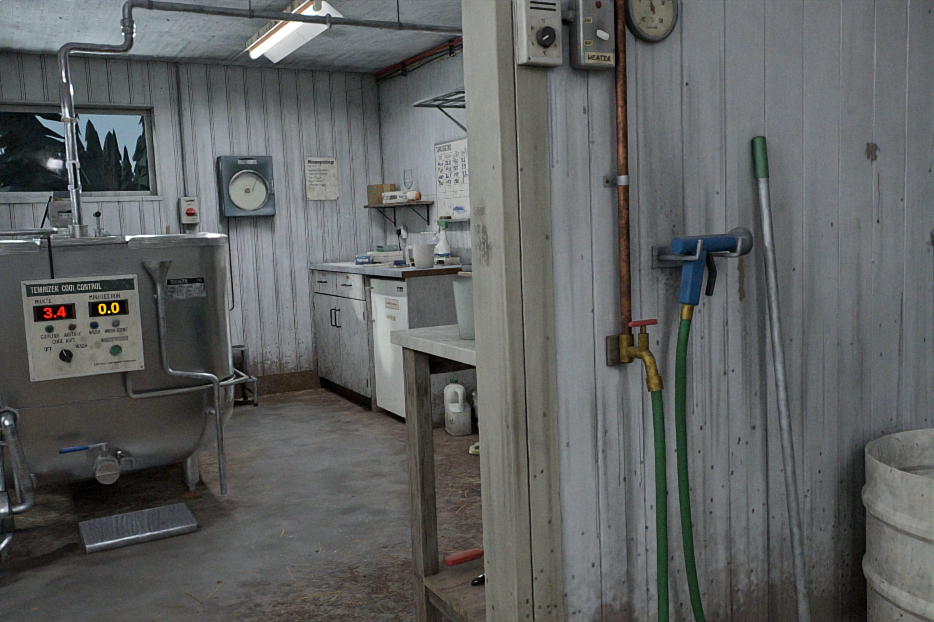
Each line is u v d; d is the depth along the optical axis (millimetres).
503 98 1567
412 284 4671
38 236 3702
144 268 3382
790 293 1969
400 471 3989
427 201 5533
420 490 2150
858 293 2081
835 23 1977
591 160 1677
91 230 5369
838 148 2016
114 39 4834
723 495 1909
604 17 1616
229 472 4095
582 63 1602
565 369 1680
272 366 5977
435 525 2177
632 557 1795
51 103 5223
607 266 1712
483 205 1639
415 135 5728
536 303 1629
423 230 5741
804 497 2040
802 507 2037
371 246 6265
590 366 1709
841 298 2052
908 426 2206
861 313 2091
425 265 4784
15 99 5127
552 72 1619
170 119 5547
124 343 3239
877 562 1930
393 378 4972
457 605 2009
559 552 1695
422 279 4698
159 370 3436
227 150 5731
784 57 1907
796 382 1998
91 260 3290
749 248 1757
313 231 6052
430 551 2176
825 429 2057
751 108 1871
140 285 3380
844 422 2088
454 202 5278
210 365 3543
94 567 2999
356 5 4284
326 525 3309
